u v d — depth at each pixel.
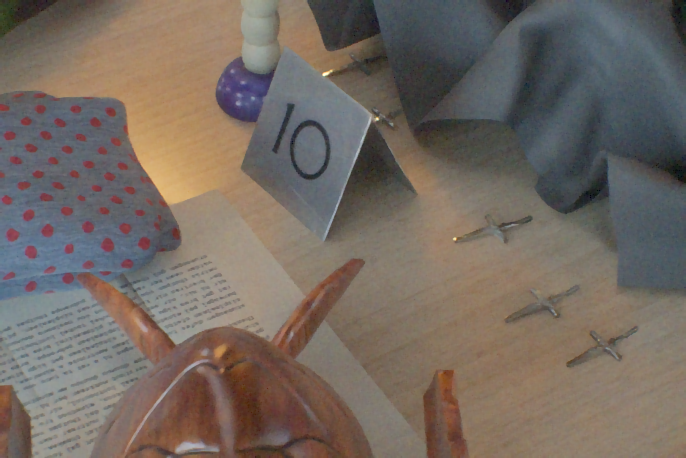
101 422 0.775
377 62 0.952
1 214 0.800
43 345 0.808
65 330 0.814
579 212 0.869
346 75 0.944
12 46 0.964
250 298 0.828
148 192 0.838
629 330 0.810
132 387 0.753
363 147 0.892
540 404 0.782
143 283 0.835
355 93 0.934
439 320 0.818
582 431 0.771
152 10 0.986
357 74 0.945
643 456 0.761
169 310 0.823
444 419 0.719
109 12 0.985
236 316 0.820
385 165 0.883
